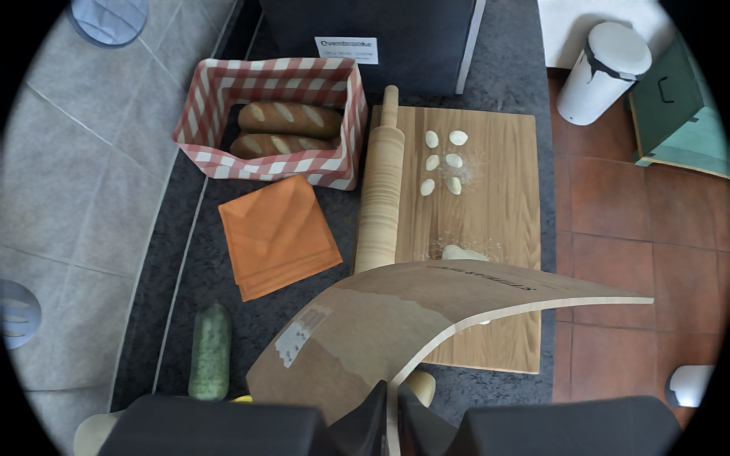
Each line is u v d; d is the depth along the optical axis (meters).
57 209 0.316
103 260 0.386
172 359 0.479
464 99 0.555
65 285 0.335
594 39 1.118
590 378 1.175
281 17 0.428
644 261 1.273
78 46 0.303
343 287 0.291
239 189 0.548
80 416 0.351
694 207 1.308
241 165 0.470
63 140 0.311
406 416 0.085
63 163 0.316
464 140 0.501
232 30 0.567
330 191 0.531
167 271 0.485
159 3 0.408
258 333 0.478
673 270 1.247
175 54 0.463
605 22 1.161
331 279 0.490
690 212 1.304
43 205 0.298
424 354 0.120
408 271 0.260
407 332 0.130
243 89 0.553
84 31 0.272
